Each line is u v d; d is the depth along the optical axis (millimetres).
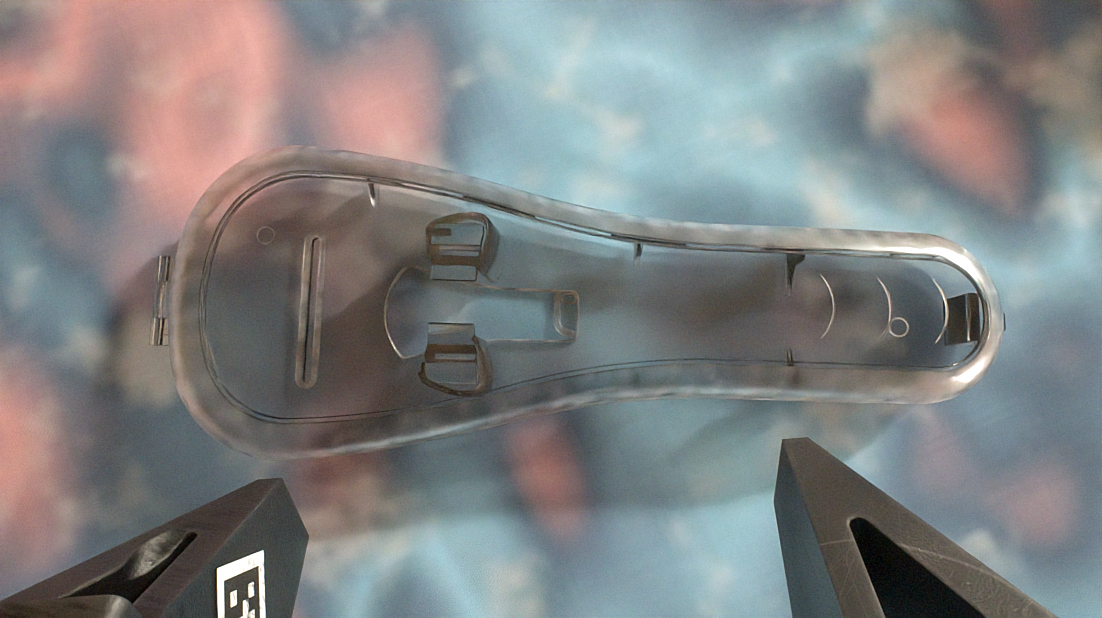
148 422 183
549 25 194
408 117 191
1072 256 185
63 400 184
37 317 186
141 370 184
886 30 193
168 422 183
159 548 112
